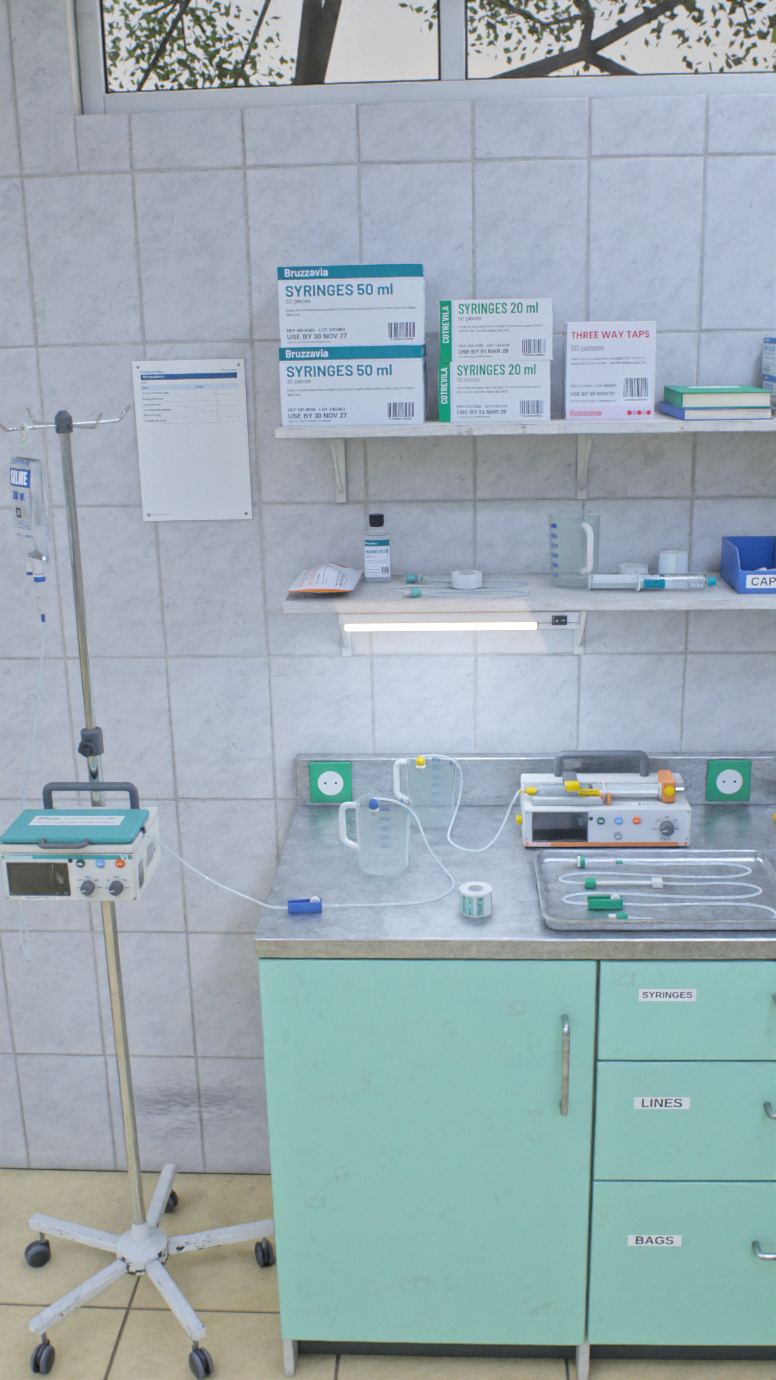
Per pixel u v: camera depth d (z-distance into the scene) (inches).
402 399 83.61
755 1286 84.16
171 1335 93.28
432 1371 89.52
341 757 98.84
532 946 77.70
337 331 82.73
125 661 98.69
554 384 91.17
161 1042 108.07
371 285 81.84
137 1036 108.03
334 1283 85.78
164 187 88.75
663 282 88.82
